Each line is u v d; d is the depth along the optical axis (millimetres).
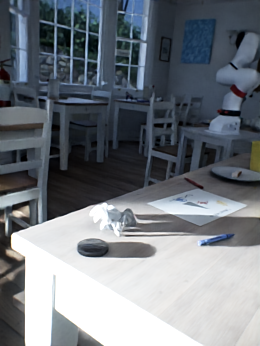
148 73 5536
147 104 4432
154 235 604
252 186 970
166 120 3098
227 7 5171
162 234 611
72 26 4634
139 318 409
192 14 5535
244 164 1249
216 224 677
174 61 5880
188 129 2046
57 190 2978
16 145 1517
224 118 1971
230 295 450
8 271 1723
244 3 5011
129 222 615
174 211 725
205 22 5377
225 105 1991
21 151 3658
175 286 458
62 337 605
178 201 790
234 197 857
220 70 1991
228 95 1970
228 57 5287
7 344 1270
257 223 702
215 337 373
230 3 5134
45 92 4370
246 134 2021
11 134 1732
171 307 415
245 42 1967
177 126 4747
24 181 1747
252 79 1878
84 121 4322
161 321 391
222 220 701
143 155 4707
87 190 3041
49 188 3012
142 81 5592
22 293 868
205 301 433
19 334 1327
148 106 4448
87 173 3580
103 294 444
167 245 571
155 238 592
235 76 1923
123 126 5671
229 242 603
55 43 4473
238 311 419
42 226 603
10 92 3391
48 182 3173
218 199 830
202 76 5605
